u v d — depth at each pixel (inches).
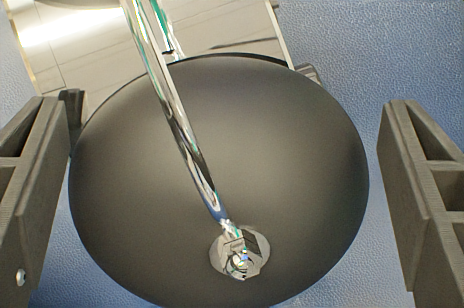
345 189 5.42
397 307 10.86
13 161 4.71
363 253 10.83
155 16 5.30
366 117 10.76
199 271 5.28
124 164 5.17
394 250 10.83
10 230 4.22
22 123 5.11
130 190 5.16
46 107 5.26
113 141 5.25
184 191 5.07
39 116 5.16
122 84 5.91
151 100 5.25
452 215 4.30
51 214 5.02
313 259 5.48
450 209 4.89
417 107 5.32
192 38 5.88
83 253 10.83
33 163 4.72
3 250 4.09
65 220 10.82
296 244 5.31
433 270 4.25
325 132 5.33
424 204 4.43
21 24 5.90
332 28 10.72
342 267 10.84
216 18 5.87
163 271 5.33
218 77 5.28
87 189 5.37
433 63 10.73
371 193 10.80
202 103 5.15
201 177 4.28
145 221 5.17
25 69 10.74
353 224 5.63
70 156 6.02
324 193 5.29
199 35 5.88
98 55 5.88
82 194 5.43
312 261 5.49
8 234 4.18
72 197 5.57
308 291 10.85
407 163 4.78
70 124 5.95
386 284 10.85
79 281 10.85
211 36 5.88
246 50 5.90
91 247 5.58
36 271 4.63
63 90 5.90
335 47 10.73
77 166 5.49
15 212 4.32
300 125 5.23
